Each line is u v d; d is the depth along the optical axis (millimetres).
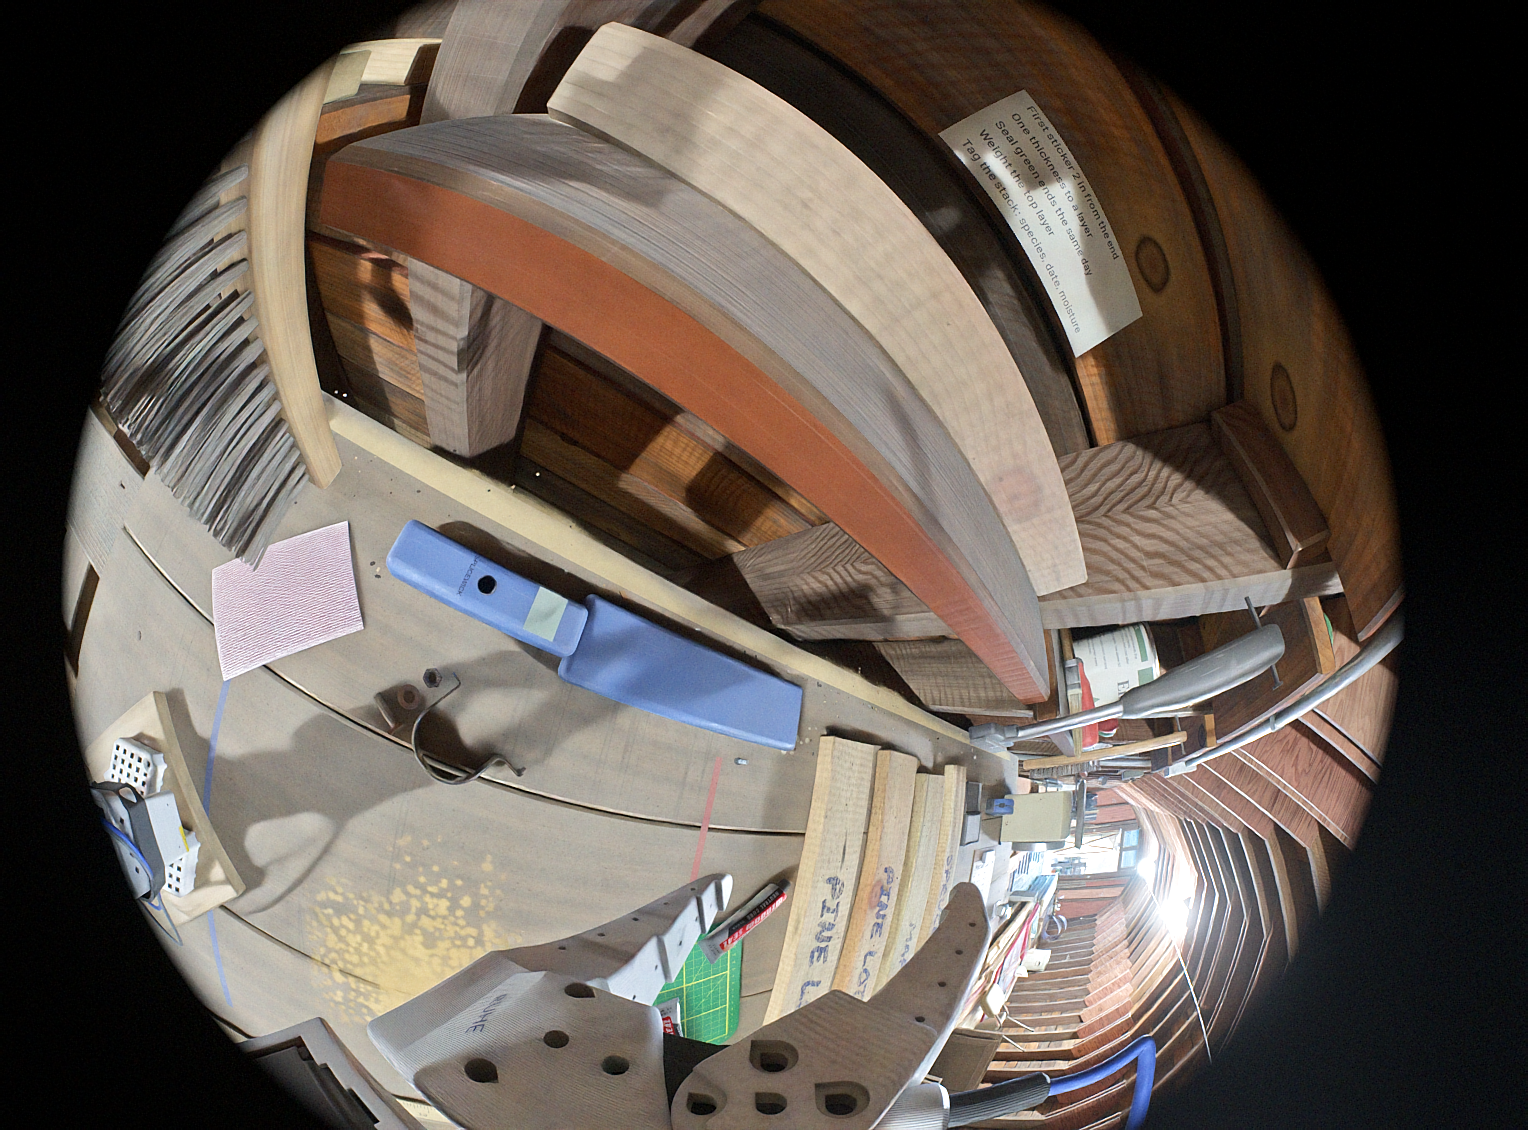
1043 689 160
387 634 184
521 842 202
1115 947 1663
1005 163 63
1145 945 1130
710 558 662
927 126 68
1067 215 71
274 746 105
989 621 110
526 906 184
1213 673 90
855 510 81
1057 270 100
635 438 404
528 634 229
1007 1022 1531
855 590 358
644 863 250
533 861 201
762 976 268
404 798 161
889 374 98
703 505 503
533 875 197
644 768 278
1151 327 93
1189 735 291
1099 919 2913
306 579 146
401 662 187
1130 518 160
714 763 318
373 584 183
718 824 301
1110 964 1431
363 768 149
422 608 204
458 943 140
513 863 192
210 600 83
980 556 103
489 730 215
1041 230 86
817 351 67
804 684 414
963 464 129
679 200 57
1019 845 719
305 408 58
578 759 248
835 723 430
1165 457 138
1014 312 148
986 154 63
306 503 151
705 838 289
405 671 187
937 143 75
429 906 141
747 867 304
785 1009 244
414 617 199
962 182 98
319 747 131
